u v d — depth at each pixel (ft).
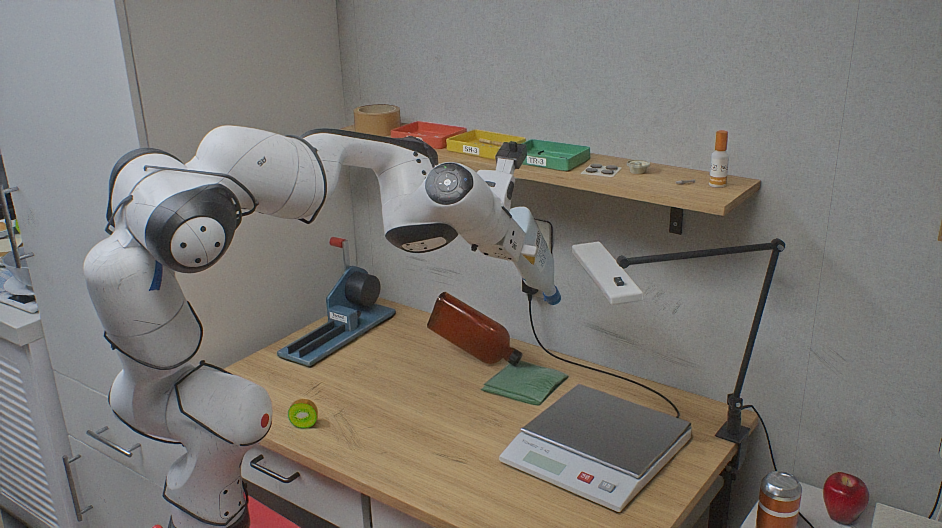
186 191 3.541
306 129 6.565
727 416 5.500
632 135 5.471
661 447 4.986
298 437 5.396
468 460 5.137
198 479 4.254
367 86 6.636
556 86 5.675
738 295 5.405
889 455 5.172
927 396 4.928
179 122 5.659
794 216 5.037
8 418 7.931
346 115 6.864
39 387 7.301
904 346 4.912
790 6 4.677
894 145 4.600
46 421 7.437
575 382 5.922
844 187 4.820
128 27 5.245
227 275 6.247
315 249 6.911
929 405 4.938
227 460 4.222
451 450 5.233
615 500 4.675
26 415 7.686
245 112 6.071
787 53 4.765
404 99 6.464
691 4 4.985
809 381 5.315
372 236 7.139
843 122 4.712
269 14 6.060
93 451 7.318
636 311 5.880
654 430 5.144
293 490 5.552
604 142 5.603
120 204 3.657
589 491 4.755
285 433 5.439
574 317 6.202
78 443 7.440
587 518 4.639
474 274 6.623
